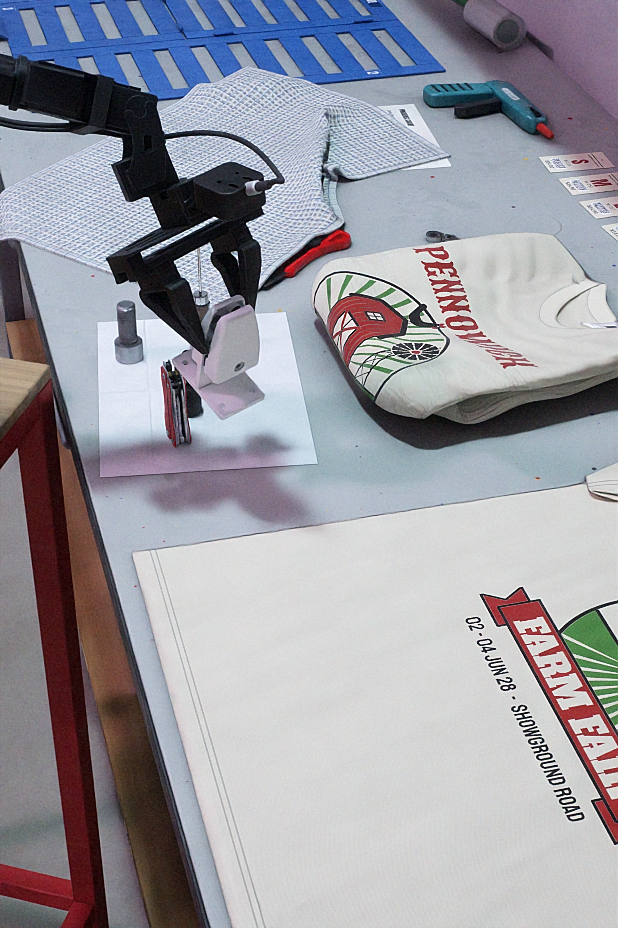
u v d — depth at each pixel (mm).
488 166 2093
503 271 1760
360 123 2199
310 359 1689
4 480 3041
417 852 1128
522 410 1610
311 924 1076
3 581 2791
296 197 1989
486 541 1426
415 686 1269
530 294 1759
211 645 1307
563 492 1490
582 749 1213
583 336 1648
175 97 2273
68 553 1742
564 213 1980
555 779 1187
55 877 2080
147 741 2195
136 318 1758
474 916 1082
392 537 1431
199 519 1456
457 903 1091
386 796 1172
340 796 1171
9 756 2444
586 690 1266
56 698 1839
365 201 2005
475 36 2492
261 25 2514
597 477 1496
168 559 1402
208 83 2284
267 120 2205
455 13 2579
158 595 1358
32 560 1724
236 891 1097
